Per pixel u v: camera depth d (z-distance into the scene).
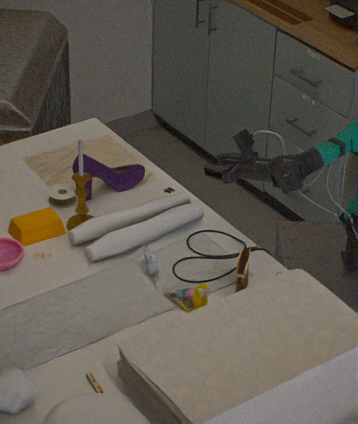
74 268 2.779
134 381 2.380
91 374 2.435
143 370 2.338
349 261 2.934
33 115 3.447
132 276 2.754
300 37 4.059
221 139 4.750
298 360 2.377
